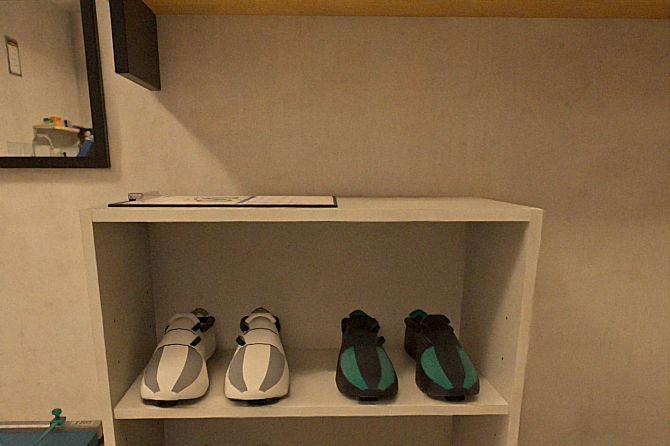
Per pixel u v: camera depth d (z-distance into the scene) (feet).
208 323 3.232
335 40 3.205
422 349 3.009
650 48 3.265
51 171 3.354
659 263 3.615
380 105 3.307
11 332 3.615
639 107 3.352
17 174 3.353
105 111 3.262
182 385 2.676
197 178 3.389
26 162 3.273
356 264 3.460
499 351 2.889
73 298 3.566
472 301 3.328
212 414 2.724
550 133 3.378
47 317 3.595
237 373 2.746
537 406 3.865
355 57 3.232
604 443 3.958
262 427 3.740
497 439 2.927
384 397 2.838
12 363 3.672
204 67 3.223
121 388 2.833
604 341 3.750
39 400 3.747
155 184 3.391
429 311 3.556
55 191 3.385
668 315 3.713
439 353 2.914
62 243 3.471
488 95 3.309
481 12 3.090
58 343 3.644
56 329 3.618
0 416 3.770
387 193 3.446
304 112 3.305
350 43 3.211
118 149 3.331
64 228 3.446
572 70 3.285
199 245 3.401
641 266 3.617
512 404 2.734
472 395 2.864
